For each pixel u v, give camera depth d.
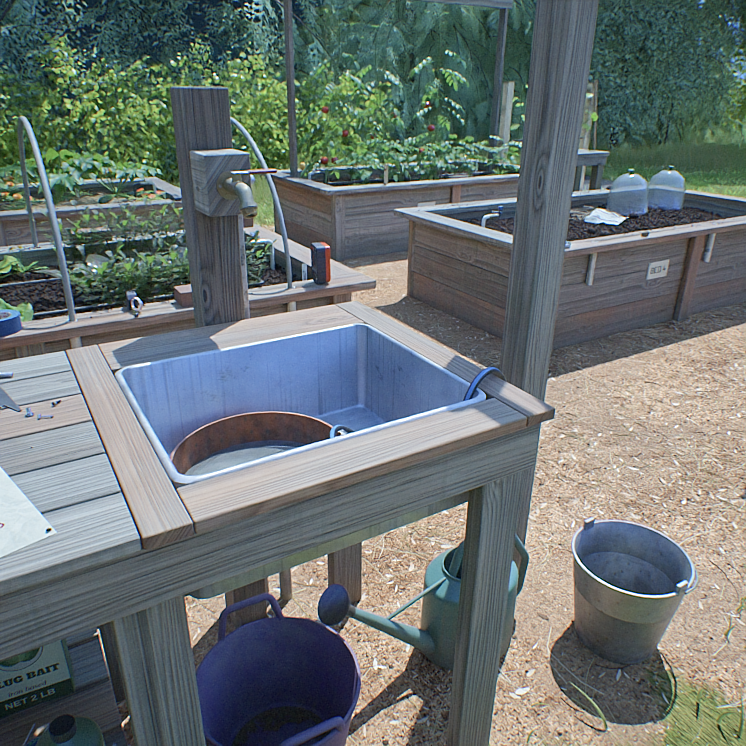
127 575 0.727
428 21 10.607
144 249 3.362
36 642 0.699
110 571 0.714
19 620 0.679
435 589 1.528
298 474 0.827
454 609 1.502
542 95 1.335
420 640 1.538
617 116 11.552
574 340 3.595
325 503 0.843
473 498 1.064
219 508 0.759
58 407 0.993
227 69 9.788
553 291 1.509
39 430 0.928
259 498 0.778
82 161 4.421
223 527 0.772
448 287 4.012
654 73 12.361
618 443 2.600
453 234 3.861
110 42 9.244
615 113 11.548
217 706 1.362
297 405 1.345
